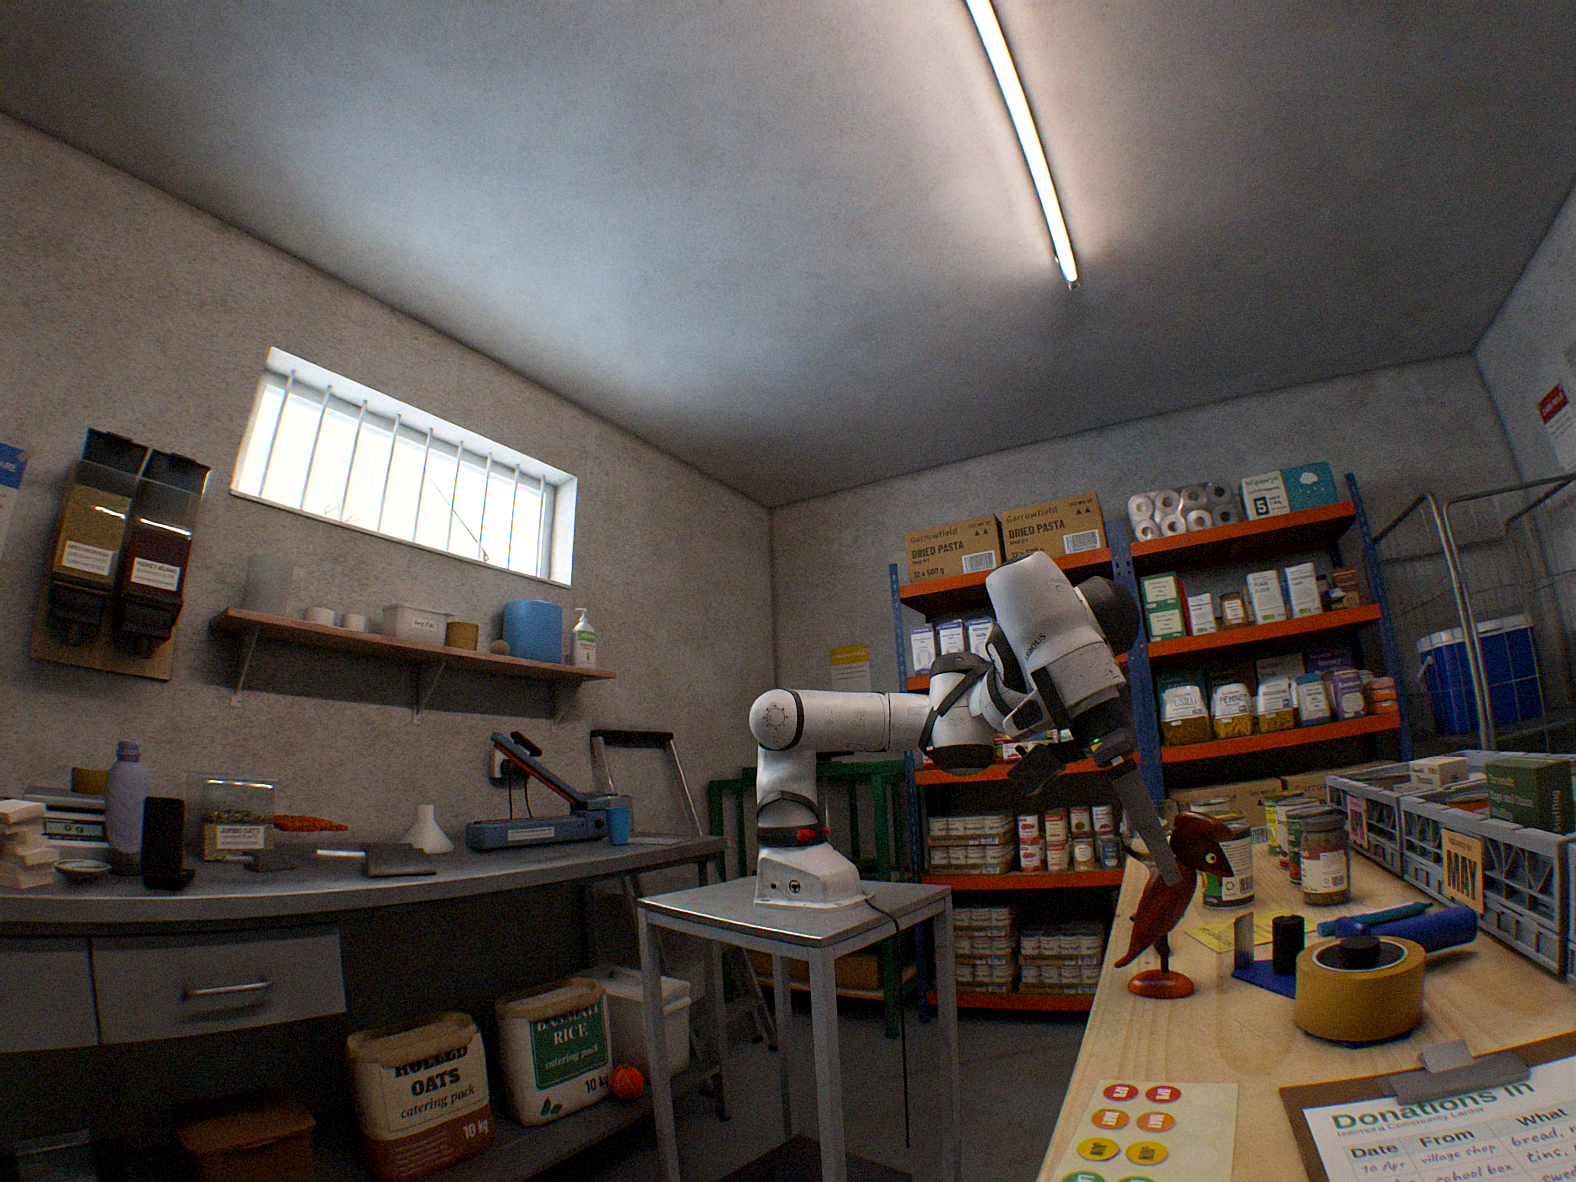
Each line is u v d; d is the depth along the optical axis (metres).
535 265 1.666
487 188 1.364
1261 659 2.184
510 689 1.957
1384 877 0.648
